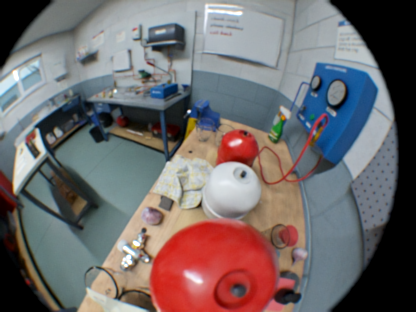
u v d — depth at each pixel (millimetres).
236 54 851
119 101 1047
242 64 912
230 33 711
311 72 350
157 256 96
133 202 1168
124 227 957
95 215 972
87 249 681
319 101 252
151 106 956
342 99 123
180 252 87
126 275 178
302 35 306
